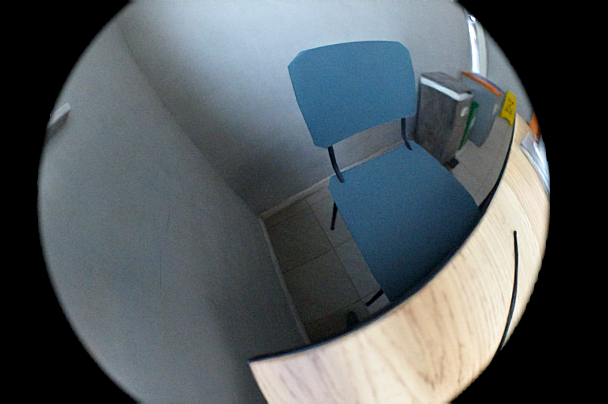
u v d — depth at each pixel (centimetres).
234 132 61.6
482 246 5.8
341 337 7.1
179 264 25.7
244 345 26.6
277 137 70.8
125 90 19.5
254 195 90.4
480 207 34.7
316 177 98.1
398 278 29.1
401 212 38.0
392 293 27.8
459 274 5.9
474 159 73.3
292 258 86.6
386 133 91.7
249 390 15.6
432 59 52.9
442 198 34.6
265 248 84.4
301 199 105.6
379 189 44.4
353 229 40.0
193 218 38.5
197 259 32.0
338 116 38.2
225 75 43.8
